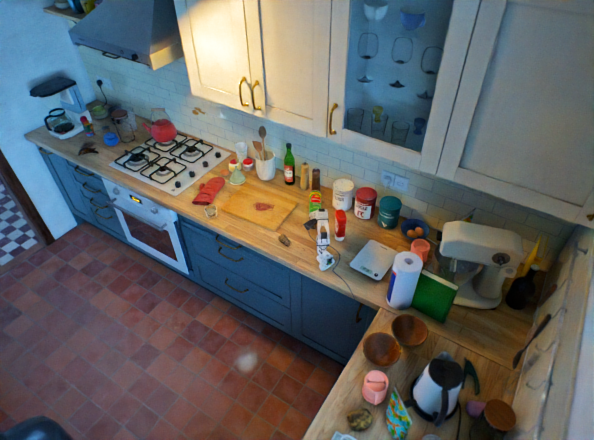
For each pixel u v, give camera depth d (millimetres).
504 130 1415
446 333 1782
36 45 2777
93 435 2340
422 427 1504
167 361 2663
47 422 1394
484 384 1620
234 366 2641
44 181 3172
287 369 2628
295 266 2058
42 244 3393
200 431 2357
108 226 3220
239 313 2927
